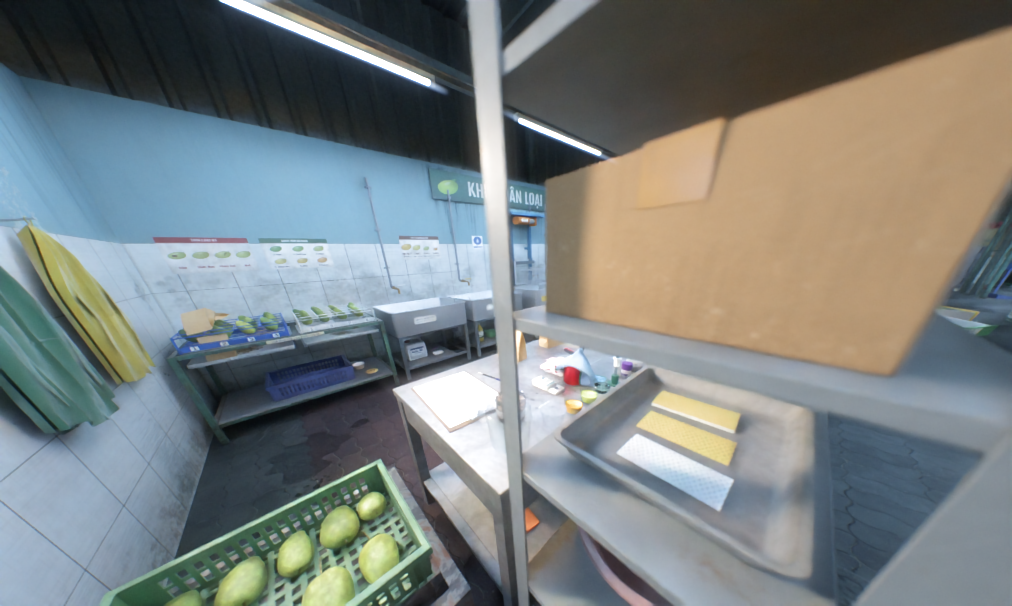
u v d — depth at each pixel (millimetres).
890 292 135
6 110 1064
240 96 1702
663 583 272
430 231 2704
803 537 275
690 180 182
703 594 262
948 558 125
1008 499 109
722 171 170
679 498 362
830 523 325
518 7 2384
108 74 1404
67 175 1287
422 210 2597
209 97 1623
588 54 206
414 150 2455
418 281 2754
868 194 131
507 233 276
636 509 351
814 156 141
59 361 740
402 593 571
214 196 1706
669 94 263
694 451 445
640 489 338
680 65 222
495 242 294
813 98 136
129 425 1024
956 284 5354
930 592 132
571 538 639
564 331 263
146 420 1130
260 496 1226
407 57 1410
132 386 1130
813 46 206
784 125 146
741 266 176
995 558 115
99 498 790
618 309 256
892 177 125
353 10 1961
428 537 712
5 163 953
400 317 2129
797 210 150
